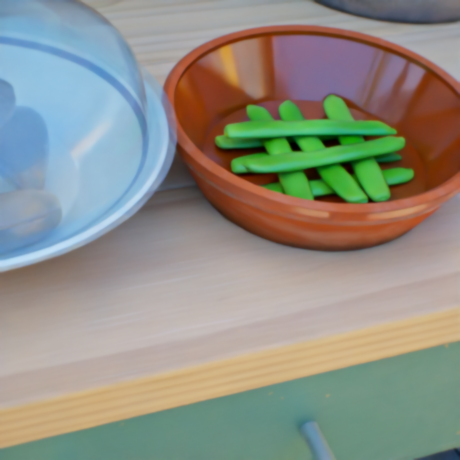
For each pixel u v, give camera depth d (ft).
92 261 1.502
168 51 1.981
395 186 1.667
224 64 1.765
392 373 1.608
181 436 1.515
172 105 1.584
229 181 1.450
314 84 1.838
